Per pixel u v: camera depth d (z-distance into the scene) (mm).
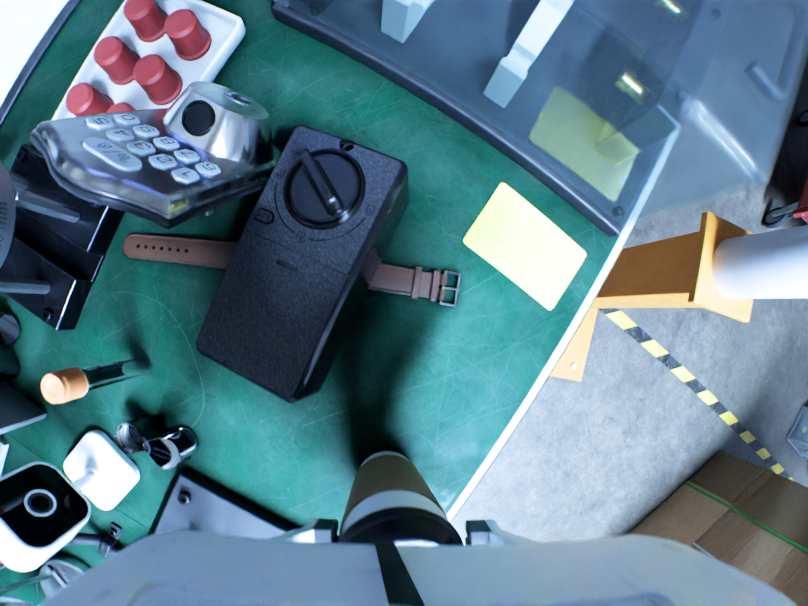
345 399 230
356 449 236
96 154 102
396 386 231
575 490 1154
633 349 1082
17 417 194
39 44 171
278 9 176
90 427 222
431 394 233
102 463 218
